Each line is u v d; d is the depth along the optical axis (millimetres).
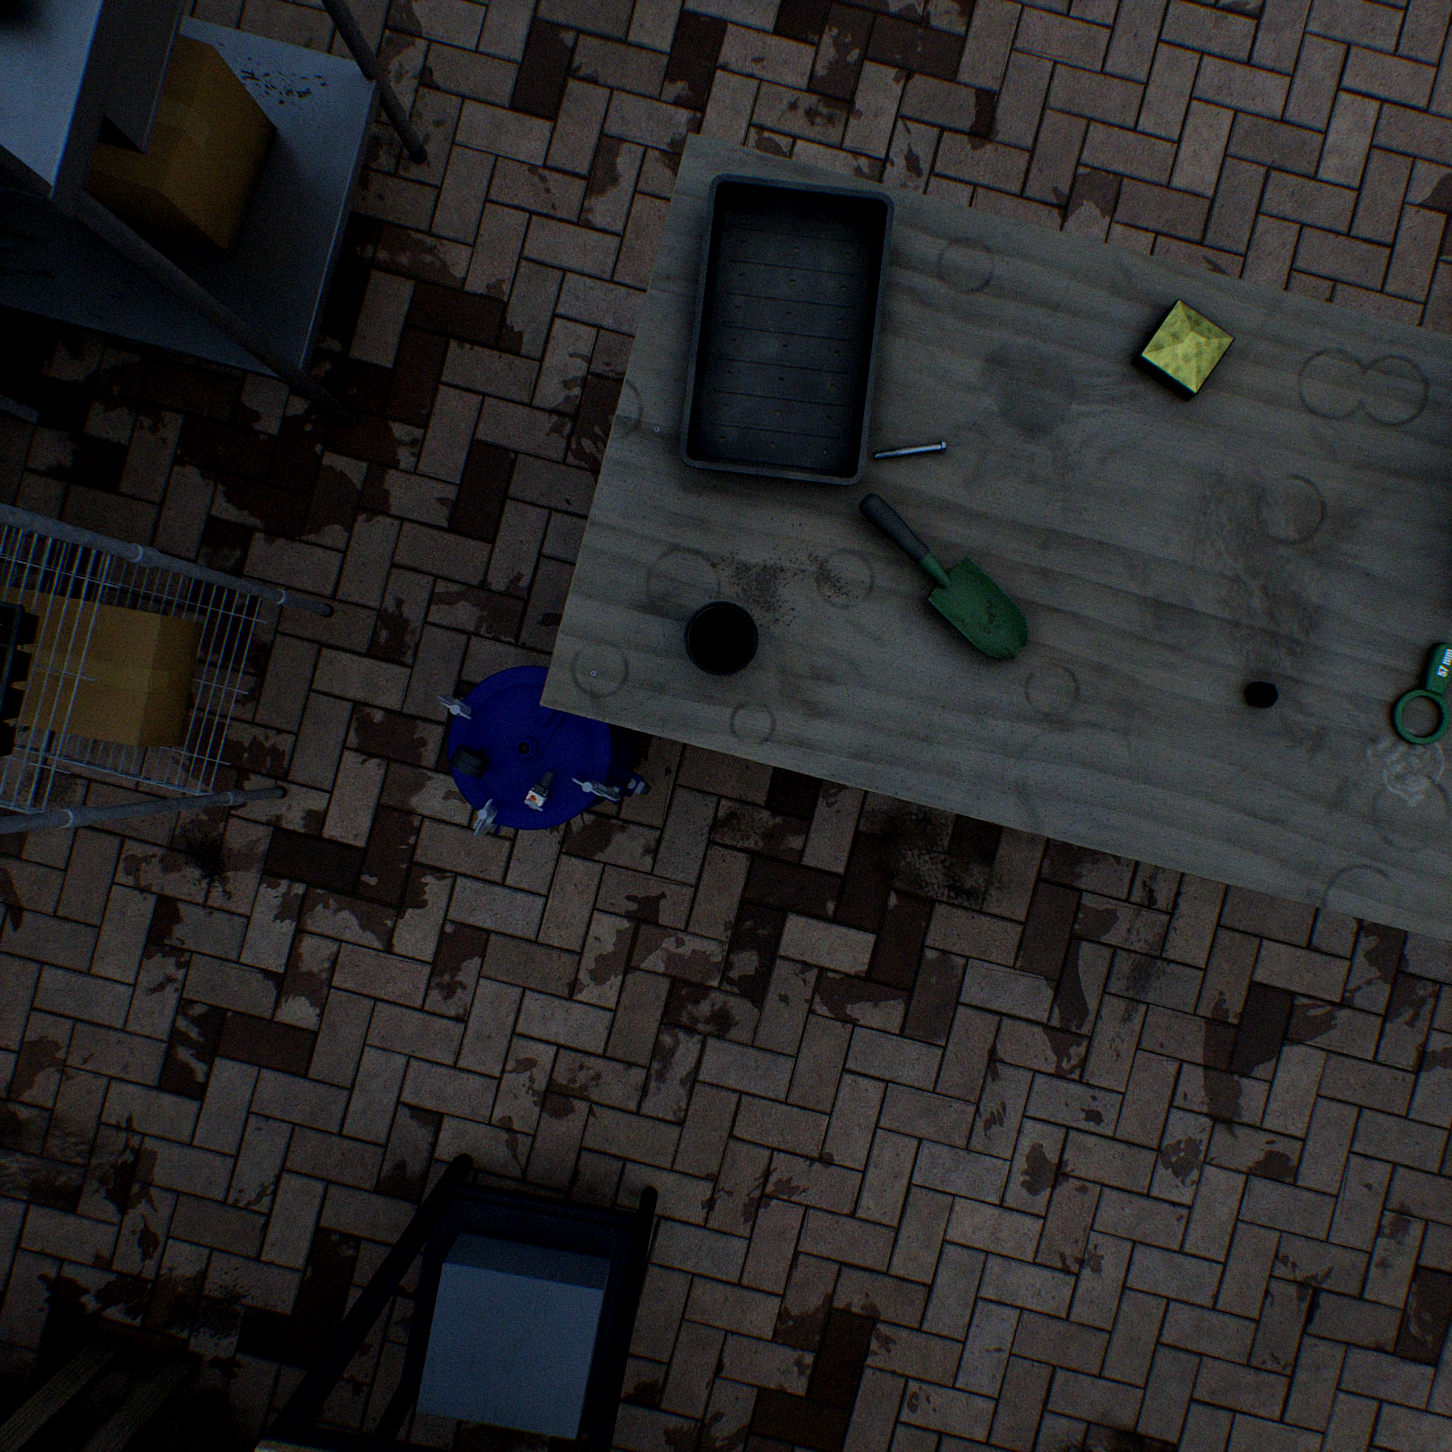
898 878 1892
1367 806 1097
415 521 1887
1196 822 1095
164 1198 1880
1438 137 1904
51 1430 1696
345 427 1874
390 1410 1680
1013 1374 1898
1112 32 1900
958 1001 1899
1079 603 1093
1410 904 1097
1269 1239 1902
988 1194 1896
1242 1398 1902
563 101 1887
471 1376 1634
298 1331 1883
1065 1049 1899
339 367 1882
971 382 1092
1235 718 1095
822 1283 1894
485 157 1884
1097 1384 1898
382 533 1883
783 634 1090
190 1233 1880
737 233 1087
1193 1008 1901
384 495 1884
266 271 1641
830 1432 1894
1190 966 1903
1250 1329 1902
